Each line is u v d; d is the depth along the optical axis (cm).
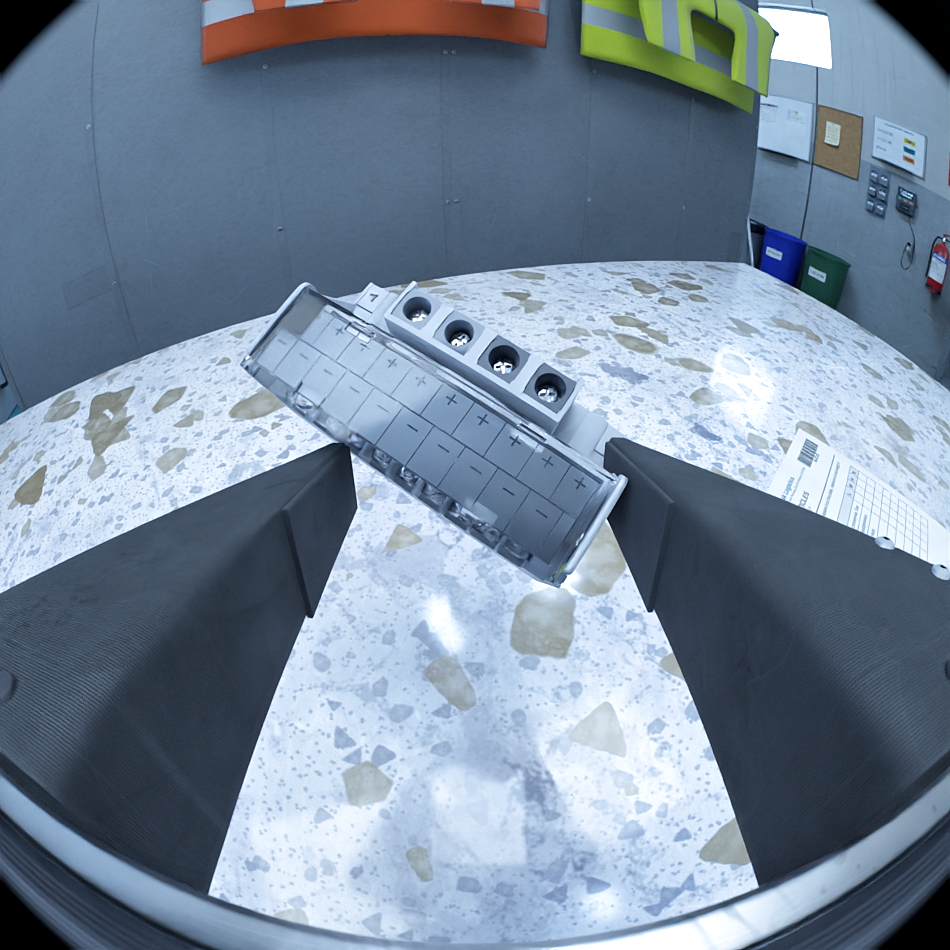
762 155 266.5
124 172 42.5
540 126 66.9
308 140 54.5
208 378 37.1
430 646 18.6
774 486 25.6
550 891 10.7
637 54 54.4
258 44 35.6
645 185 82.9
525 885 10.9
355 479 26.5
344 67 47.8
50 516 23.5
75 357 55.8
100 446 29.9
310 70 46.0
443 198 70.6
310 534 7.5
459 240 77.2
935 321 182.2
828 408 33.5
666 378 35.7
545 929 9.4
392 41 47.1
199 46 34.1
